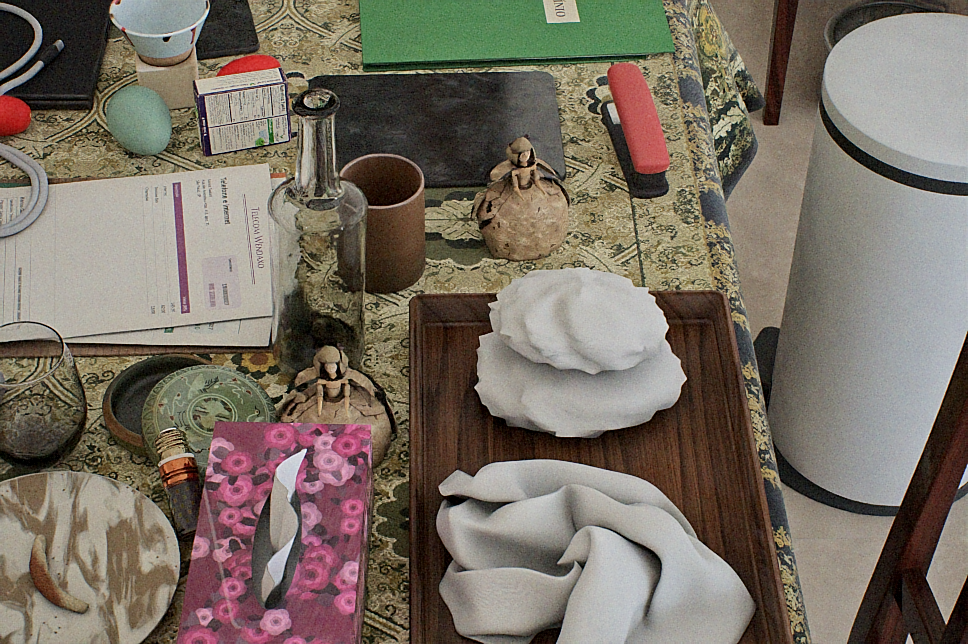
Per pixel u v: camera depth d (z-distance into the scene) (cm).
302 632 123.0
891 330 220.2
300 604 124.7
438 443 146.5
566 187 171.3
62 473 141.8
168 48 173.0
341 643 122.4
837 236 217.4
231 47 185.6
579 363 142.0
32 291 158.4
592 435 146.6
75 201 167.4
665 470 144.6
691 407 149.7
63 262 161.3
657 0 192.2
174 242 163.4
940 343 220.4
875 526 240.7
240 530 129.4
